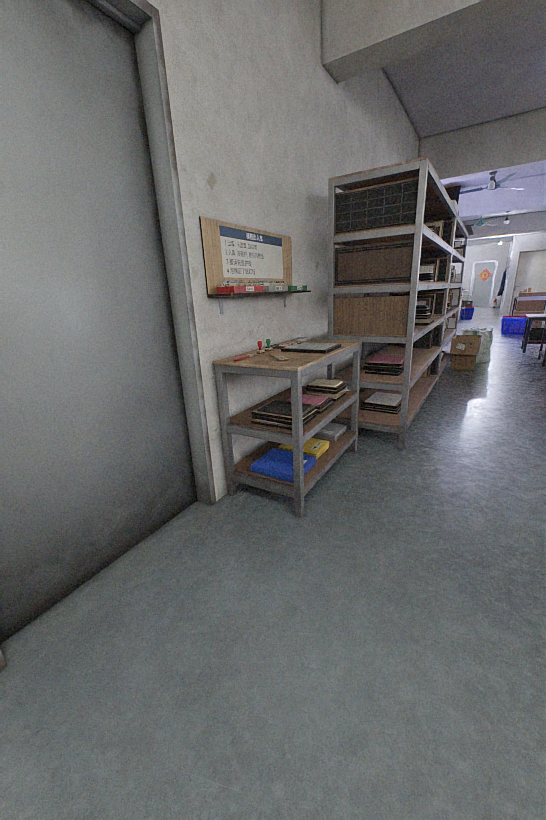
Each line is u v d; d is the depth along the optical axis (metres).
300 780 0.841
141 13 1.254
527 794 0.804
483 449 2.477
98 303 1.343
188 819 0.788
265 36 1.836
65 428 1.297
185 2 1.394
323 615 1.263
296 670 1.084
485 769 0.847
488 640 1.150
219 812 0.796
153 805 0.812
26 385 1.167
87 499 1.410
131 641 1.199
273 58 1.916
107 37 1.248
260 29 1.795
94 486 1.429
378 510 1.846
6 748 0.928
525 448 2.465
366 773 0.848
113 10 1.223
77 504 1.376
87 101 1.217
